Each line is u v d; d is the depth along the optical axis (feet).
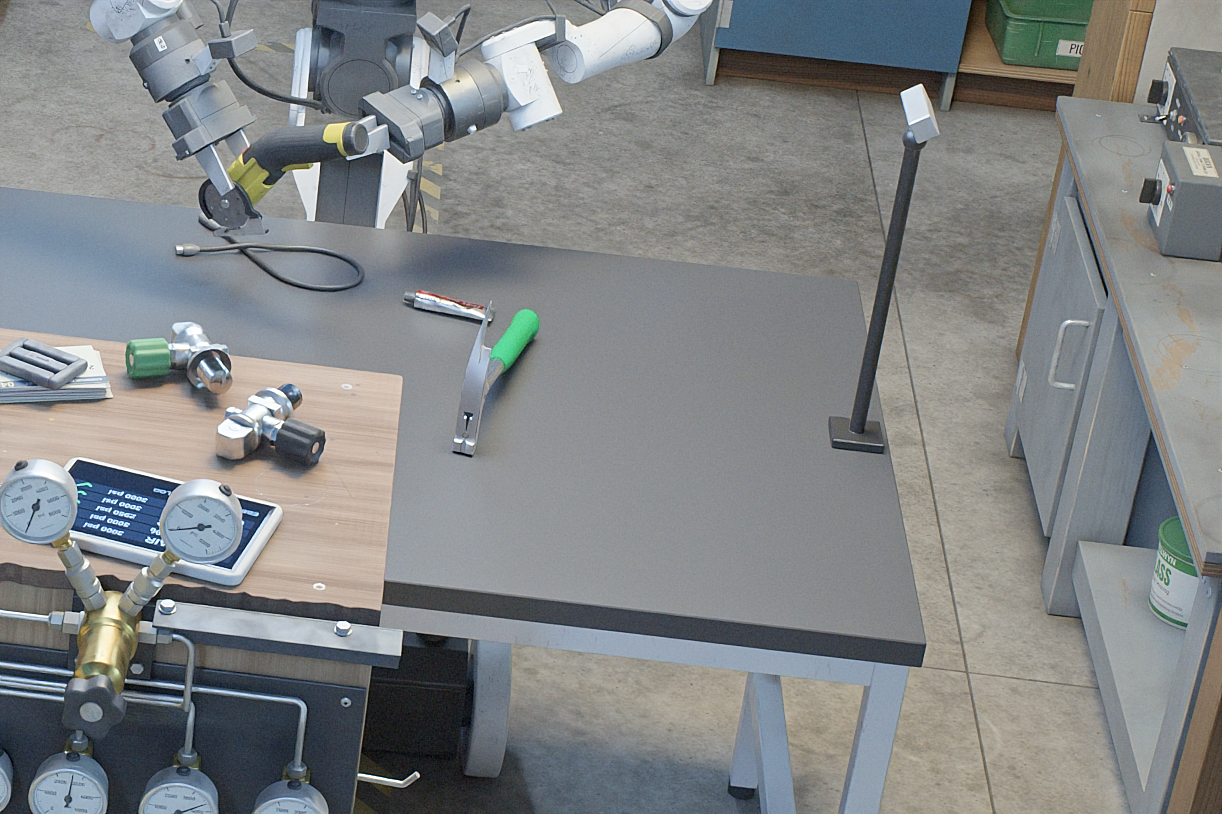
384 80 14.601
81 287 13.864
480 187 21.246
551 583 12.047
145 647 9.462
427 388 13.287
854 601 12.076
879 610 12.033
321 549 9.602
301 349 13.508
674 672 16.417
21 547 9.503
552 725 15.938
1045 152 22.327
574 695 16.178
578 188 21.331
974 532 17.816
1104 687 15.974
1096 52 18.418
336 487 9.919
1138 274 16.014
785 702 16.247
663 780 15.597
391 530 12.301
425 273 14.191
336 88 14.636
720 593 12.064
